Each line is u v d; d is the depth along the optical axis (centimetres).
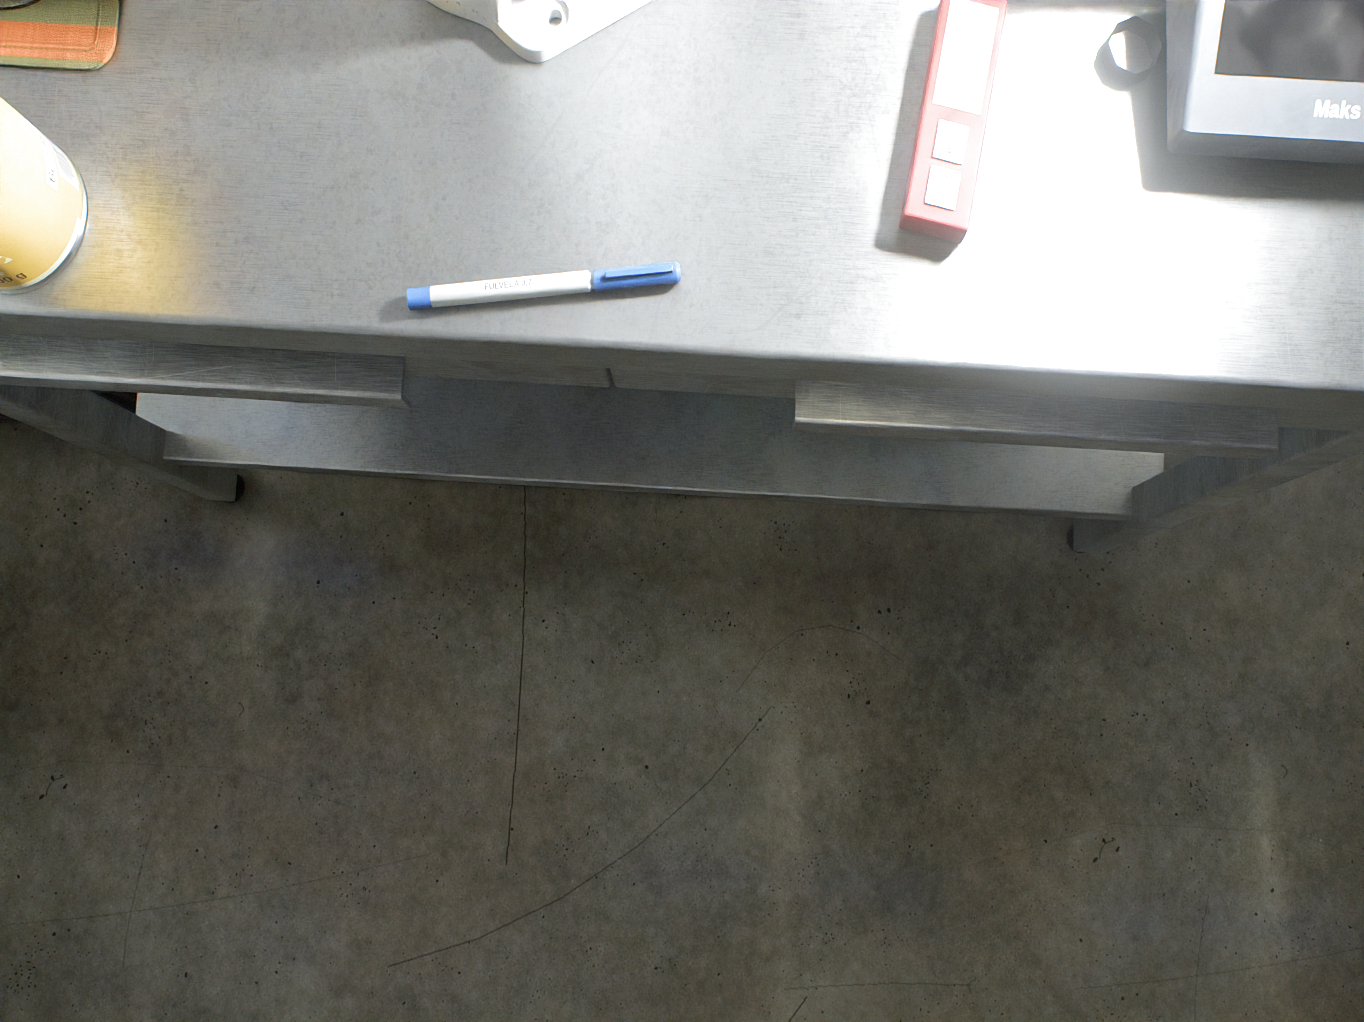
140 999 139.5
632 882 141.5
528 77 58.8
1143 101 58.8
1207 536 147.1
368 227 57.8
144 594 145.5
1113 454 124.9
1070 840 142.3
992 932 141.0
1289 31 53.8
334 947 140.3
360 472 125.1
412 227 57.8
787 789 142.9
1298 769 143.5
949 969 140.4
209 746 143.2
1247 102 54.7
